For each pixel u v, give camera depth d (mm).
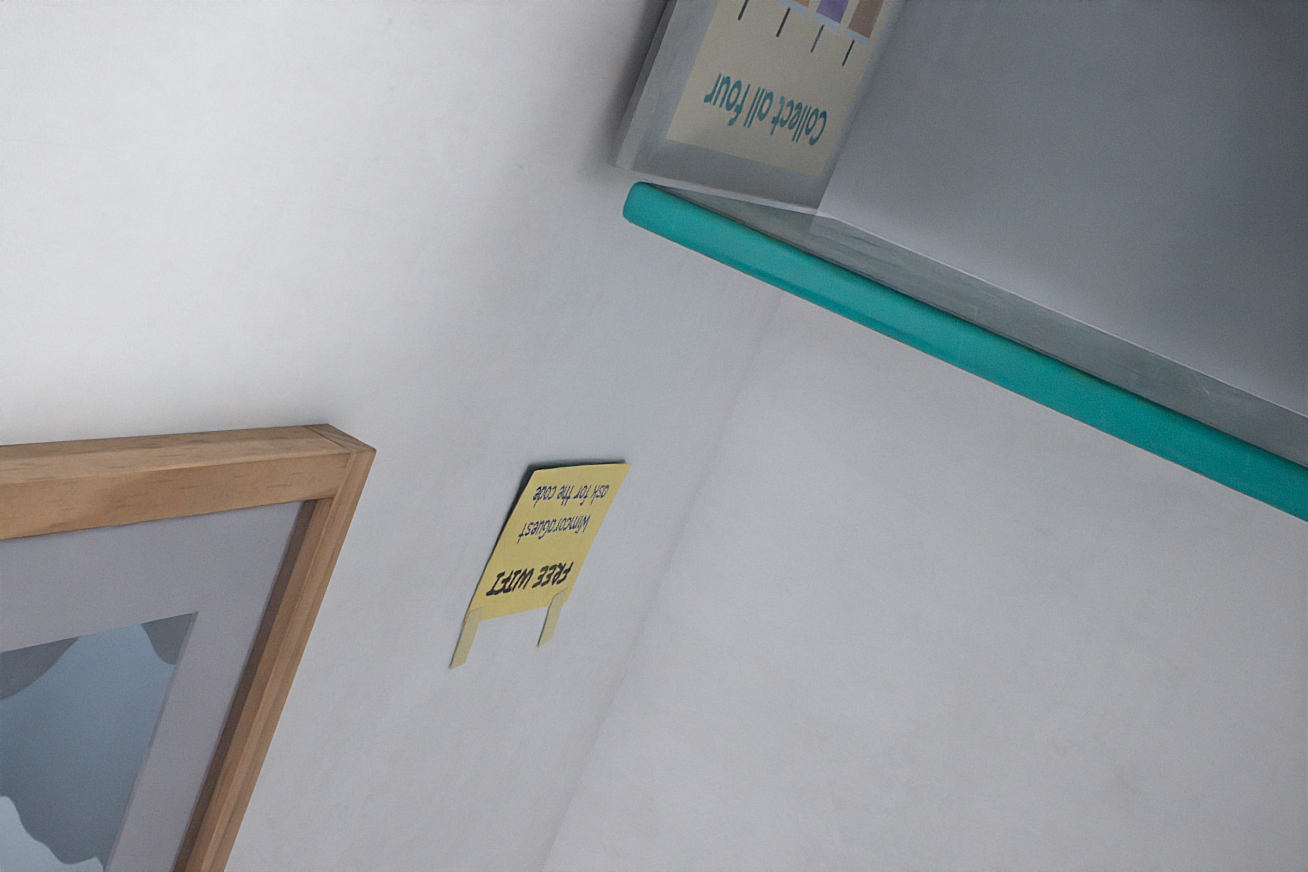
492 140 873
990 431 1277
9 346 648
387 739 1085
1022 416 1267
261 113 711
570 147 945
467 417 983
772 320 1338
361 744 1056
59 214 639
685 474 1328
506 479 1063
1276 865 1222
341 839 1093
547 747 1339
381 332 865
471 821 1272
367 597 978
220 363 763
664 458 1275
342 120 760
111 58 626
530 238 952
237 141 706
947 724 1310
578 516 1178
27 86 599
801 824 1365
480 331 951
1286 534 1200
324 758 1022
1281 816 1218
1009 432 1271
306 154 749
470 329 941
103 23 615
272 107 715
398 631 1030
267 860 1019
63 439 697
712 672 1384
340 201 786
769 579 1358
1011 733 1291
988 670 1293
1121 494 1243
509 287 957
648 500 1286
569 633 1270
